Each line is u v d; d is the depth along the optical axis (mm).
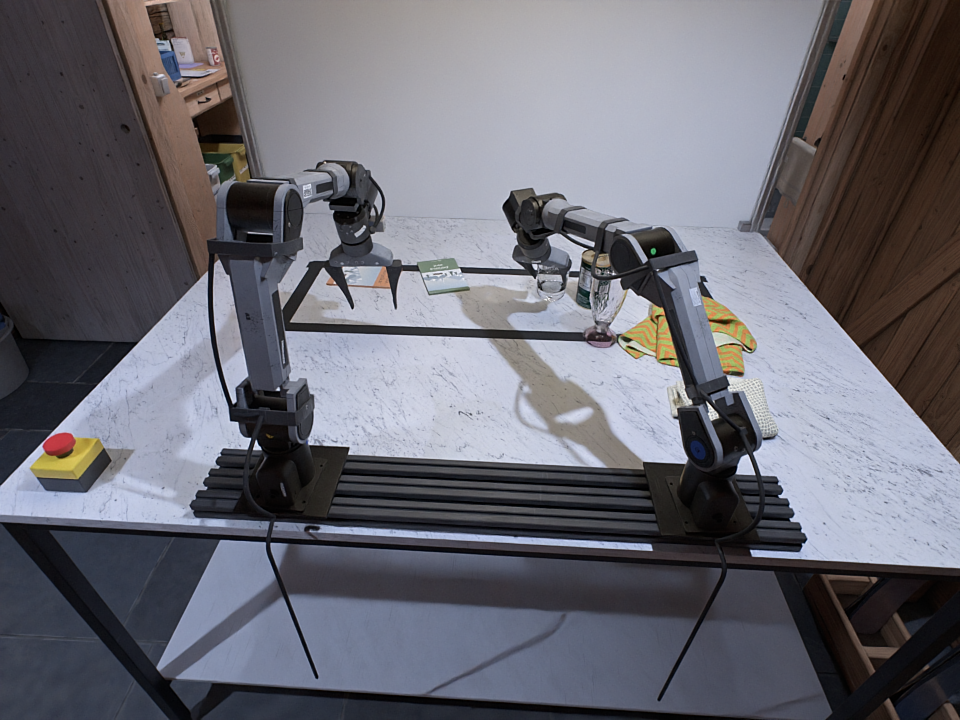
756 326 1249
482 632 1336
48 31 1851
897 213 1997
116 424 965
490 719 1385
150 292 2476
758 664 1284
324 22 1418
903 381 1944
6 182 2184
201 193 2563
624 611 1383
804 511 835
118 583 1666
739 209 1658
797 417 1005
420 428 968
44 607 1602
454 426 973
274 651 1293
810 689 1242
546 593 1419
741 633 1343
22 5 1807
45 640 1526
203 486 857
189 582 1671
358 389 1051
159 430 955
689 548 780
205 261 2509
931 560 770
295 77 1502
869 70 1854
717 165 1583
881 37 1801
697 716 1397
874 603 1469
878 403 1039
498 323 1244
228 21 1419
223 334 1194
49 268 2419
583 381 1080
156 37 3667
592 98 1493
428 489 821
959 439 1506
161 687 1234
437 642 1315
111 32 1867
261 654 1287
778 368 1123
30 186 2190
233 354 1136
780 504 810
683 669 1273
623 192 1646
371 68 1478
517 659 1286
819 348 1182
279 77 1504
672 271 716
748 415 719
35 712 1383
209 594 1404
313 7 1399
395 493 816
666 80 1456
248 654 1287
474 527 789
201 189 2562
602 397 1042
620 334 1215
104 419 975
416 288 1367
